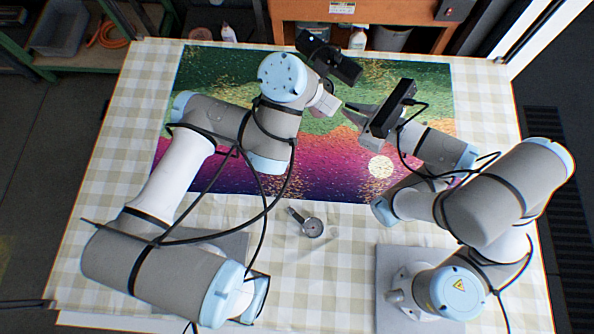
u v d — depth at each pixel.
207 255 0.354
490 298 0.731
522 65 1.338
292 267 0.758
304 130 0.887
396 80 0.945
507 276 0.564
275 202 0.345
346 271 0.754
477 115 0.902
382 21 1.272
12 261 1.565
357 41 1.592
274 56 0.386
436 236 0.782
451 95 0.925
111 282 0.338
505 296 0.733
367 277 0.749
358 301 0.730
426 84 0.939
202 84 0.943
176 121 0.443
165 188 0.388
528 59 1.302
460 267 0.549
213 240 0.766
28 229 1.621
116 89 0.939
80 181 1.712
